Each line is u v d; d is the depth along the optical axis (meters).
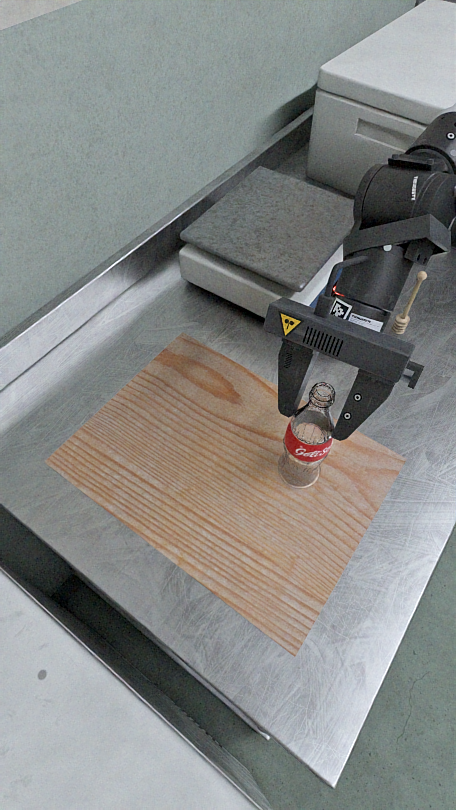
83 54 0.547
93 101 0.588
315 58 0.964
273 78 0.878
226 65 0.755
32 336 0.645
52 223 0.629
